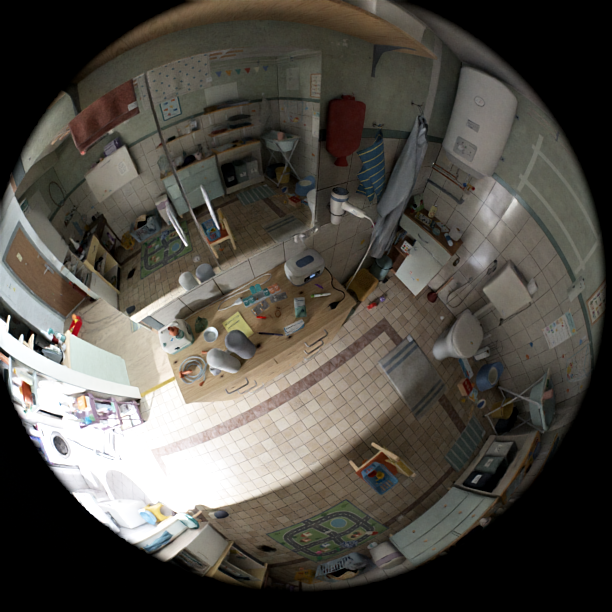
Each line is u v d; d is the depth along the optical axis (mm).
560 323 432
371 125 643
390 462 822
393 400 1409
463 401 1257
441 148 1043
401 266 1896
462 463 850
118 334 1681
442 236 1371
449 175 1144
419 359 1587
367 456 1145
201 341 874
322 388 1509
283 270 1094
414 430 1222
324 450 1209
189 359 822
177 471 965
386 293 1987
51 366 390
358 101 468
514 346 1039
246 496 918
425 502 679
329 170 769
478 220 1108
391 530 521
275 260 1069
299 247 1106
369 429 1286
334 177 820
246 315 952
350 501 880
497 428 906
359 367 1595
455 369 1486
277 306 979
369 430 1282
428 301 1924
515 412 844
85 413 602
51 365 394
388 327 1786
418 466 994
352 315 1863
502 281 997
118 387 1089
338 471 1085
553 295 521
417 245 1573
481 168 651
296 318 945
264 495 942
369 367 1590
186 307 904
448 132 701
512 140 400
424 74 393
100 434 788
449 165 1083
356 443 1225
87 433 639
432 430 1185
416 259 1663
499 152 486
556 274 462
